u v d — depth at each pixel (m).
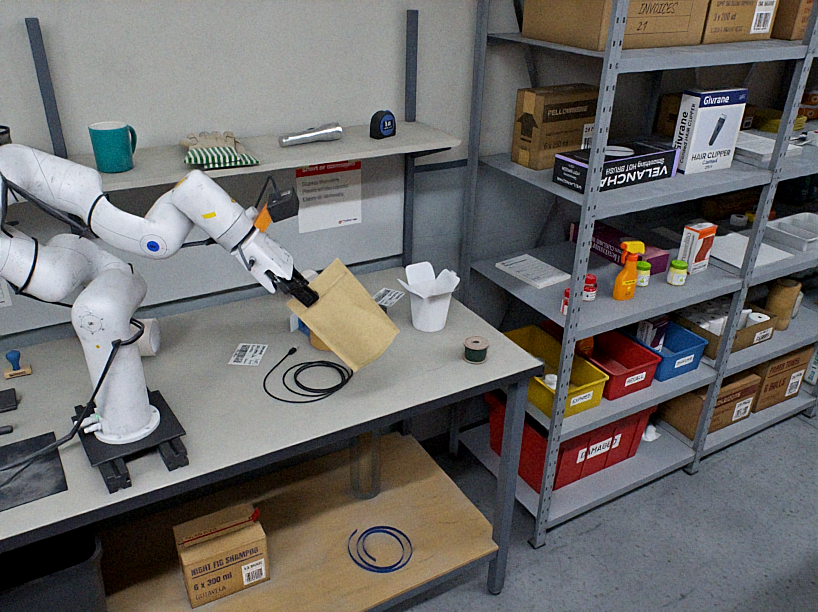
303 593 1.879
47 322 1.725
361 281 2.117
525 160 2.093
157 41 1.617
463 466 2.681
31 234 1.622
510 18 2.073
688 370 2.456
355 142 1.770
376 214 2.083
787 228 2.647
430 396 1.585
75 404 1.525
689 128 2.020
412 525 2.109
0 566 1.690
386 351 1.756
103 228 1.120
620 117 2.473
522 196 2.395
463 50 2.037
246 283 1.959
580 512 2.377
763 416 2.853
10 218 1.585
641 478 2.499
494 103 2.172
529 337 2.522
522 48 2.139
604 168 1.870
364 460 2.163
